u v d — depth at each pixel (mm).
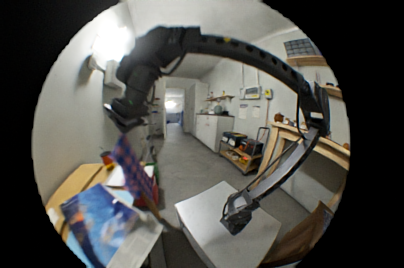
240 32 505
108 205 150
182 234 468
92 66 191
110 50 281
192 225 263
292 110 580
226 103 1924
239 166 1228
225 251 145
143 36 63
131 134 1218
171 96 6790
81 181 163
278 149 800
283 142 722
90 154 358
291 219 306
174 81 2939
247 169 1054
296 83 58
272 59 68
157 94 2959
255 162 1301
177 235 456
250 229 204
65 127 141
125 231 104
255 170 1258
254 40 556
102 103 465
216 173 1259
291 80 60
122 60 97
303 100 77
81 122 266
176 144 2416
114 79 469
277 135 558
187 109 3540
